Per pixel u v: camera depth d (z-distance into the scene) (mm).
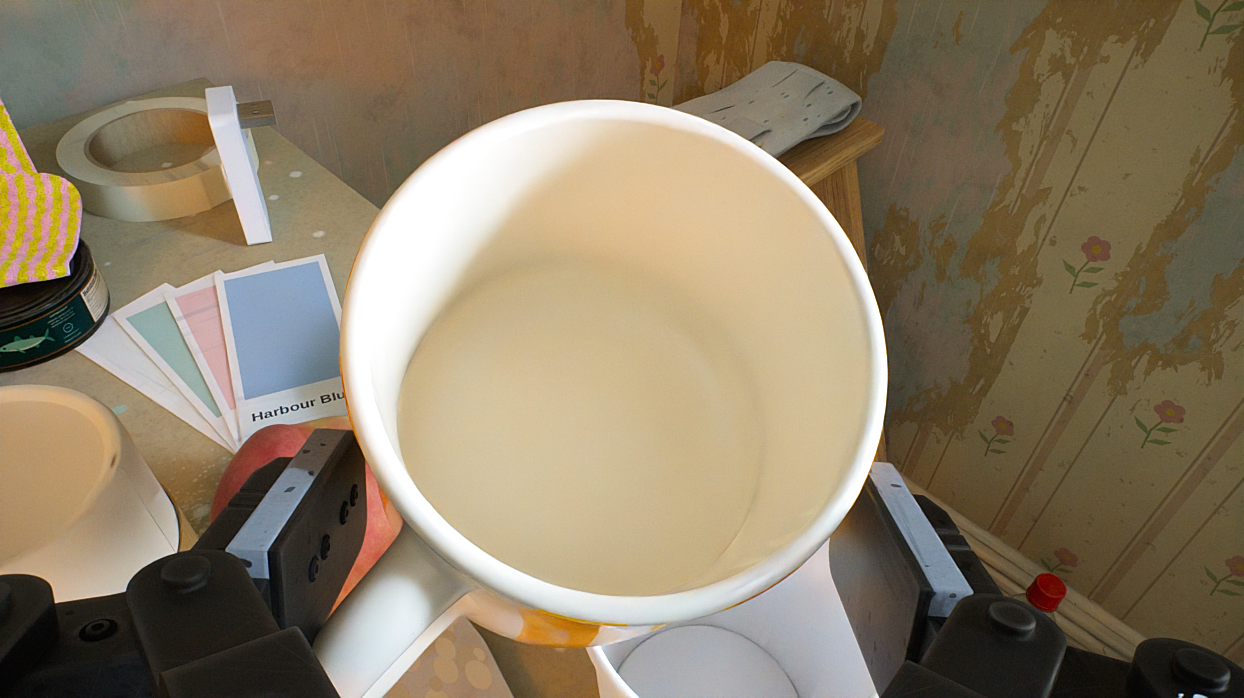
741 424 205
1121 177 816
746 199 154
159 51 683
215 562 102
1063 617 1100
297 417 424
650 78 1131
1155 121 774
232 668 79
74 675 93
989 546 1138
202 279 501
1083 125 819
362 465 142
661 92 1163
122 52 665
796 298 159
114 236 531
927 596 109
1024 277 934
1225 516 900
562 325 213
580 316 215
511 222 169
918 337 1075
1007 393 1019
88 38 644
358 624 119
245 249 527
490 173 148
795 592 312
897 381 1133
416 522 118
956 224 963
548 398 207
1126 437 937
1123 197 823
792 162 822
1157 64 753
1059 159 849
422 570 122
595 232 184
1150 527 968
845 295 143
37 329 435
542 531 196
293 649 82
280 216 553
